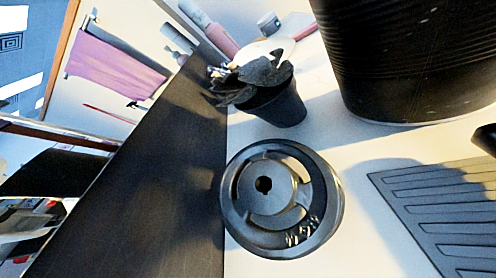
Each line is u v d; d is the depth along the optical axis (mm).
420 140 108
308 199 103
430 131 108
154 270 106
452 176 88
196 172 183
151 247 112
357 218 105
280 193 115
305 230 92
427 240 81
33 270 74
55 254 81
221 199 149
